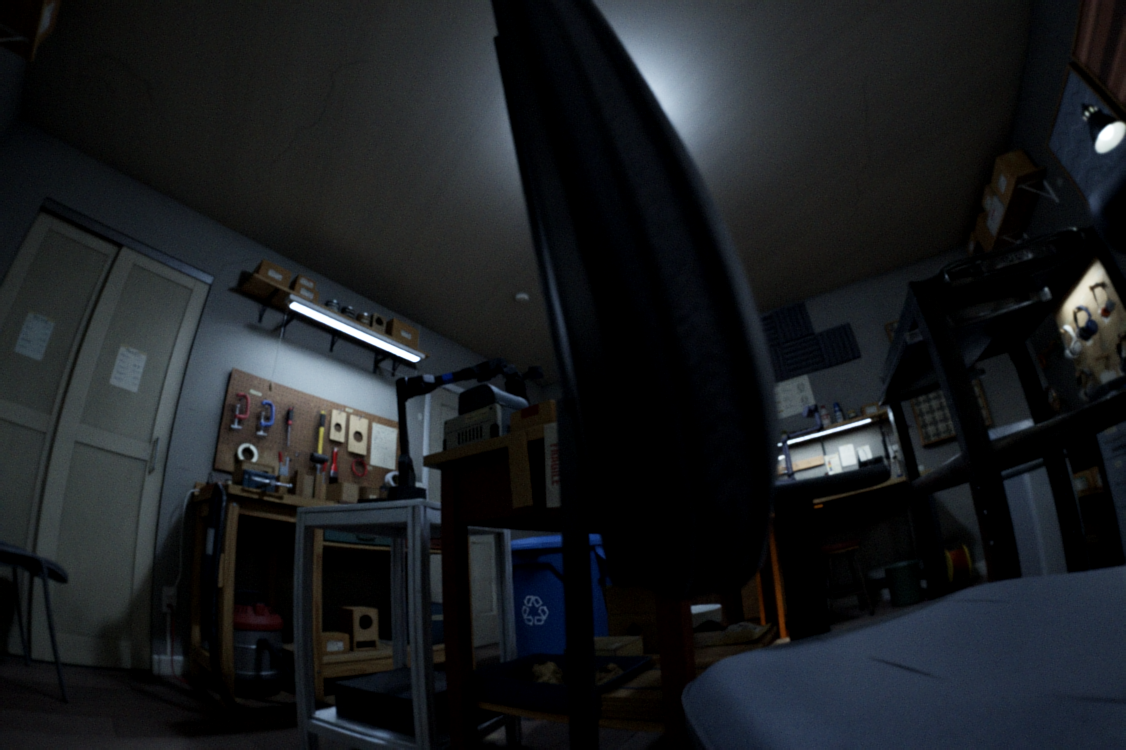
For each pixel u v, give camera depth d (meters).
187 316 1.975
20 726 0.456
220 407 2.024
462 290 3.148
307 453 2.385
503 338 3.826
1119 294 0.513
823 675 0.275
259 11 1.212
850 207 2.462
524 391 1.543
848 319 3.215
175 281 1.942
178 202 1.990
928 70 1.490
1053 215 1.583
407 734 0.899
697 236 0.123
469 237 2.650
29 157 1.202
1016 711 0.112
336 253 2.640
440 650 2.070
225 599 1.312
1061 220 1.520
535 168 0.155
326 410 2.499
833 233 2.706
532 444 0.901
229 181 1.959
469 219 2.508
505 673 0.961
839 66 1.579
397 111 1.794
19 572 0.972
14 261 1.181
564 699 0.741
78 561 1.208
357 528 1.368
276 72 1.481
